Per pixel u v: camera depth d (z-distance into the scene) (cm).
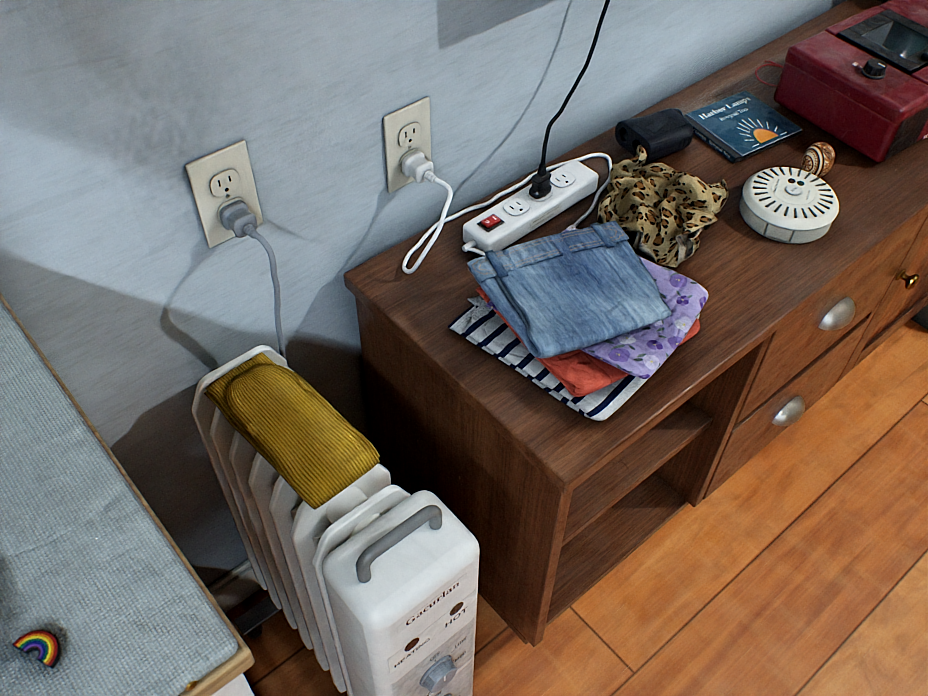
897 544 157.5
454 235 117.8
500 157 123.9
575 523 119.4
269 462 93.5
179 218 92.7
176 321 101.3
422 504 90.0
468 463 114.8
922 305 177.1
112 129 81.3
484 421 104.0
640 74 135.1
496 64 111.5
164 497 119.4
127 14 75.7
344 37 92.8
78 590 56.3
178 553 59.7
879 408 177.7
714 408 130.0
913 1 141.0
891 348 188.5
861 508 162.3
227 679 55.4
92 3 73.2
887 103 122.4
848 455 170.0
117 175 84.6
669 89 143.6
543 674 141.0
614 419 98.1
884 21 136.1
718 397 128.0
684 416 131.7
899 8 139.4
